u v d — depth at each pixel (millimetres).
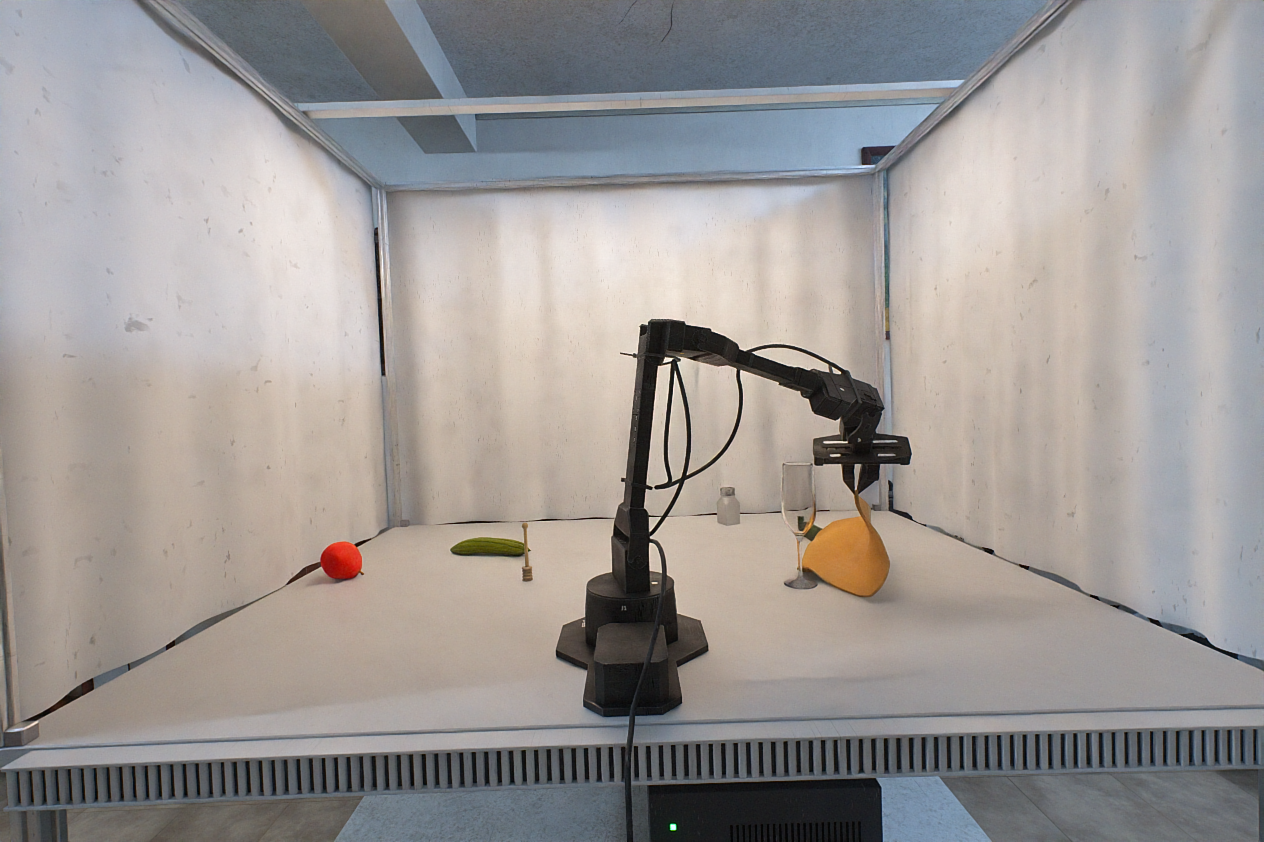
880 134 2275
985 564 1132
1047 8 976
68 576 744
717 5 1699
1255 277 705
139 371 846
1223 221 733
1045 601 929
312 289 1326
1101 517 934
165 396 896
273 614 990
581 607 969
